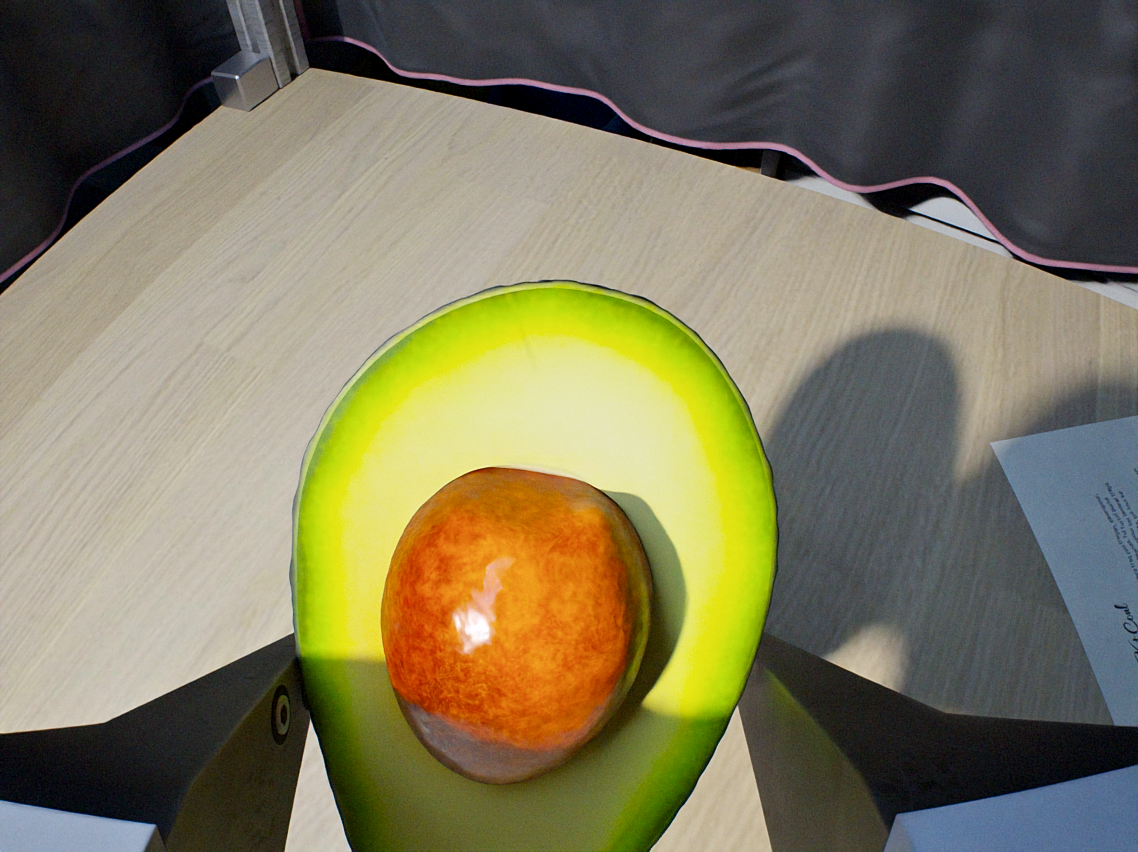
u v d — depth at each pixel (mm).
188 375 321
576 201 378
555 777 109
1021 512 265
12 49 339
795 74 363
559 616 86
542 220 370
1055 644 233
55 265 374
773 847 96
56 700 233
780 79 367
